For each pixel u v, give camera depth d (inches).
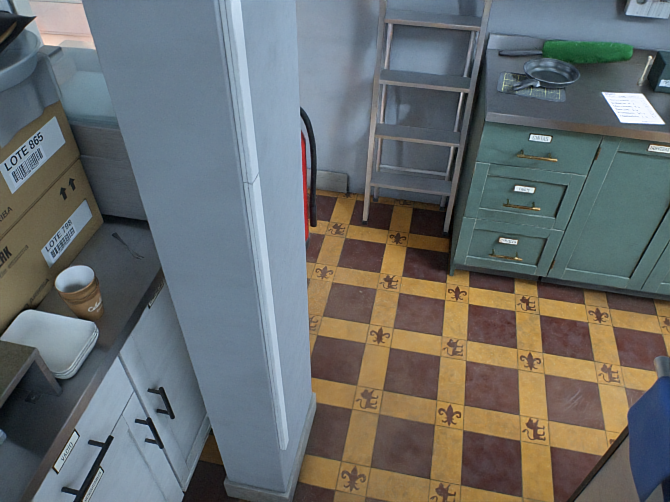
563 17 81.34
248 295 39.47
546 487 68.73
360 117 100.51
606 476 46.84
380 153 101.60
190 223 35.51
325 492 68.20
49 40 95.39
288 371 55.04
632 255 83.87
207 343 45.08
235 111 29.14
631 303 91.29
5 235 39.45
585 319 88.79
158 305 50.93
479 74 90.20
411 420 75.56
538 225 83.36
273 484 63.17
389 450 72.32
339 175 110.14
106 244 49.67
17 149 39.12
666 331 87.03
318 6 87.99
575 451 72.25
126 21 26.50
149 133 31.05
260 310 40.77
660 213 77.69
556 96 74.69
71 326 41.42
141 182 33.87
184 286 40.34
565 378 80.57
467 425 75.00
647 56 81.90
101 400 42.41
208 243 36.49
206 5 25.11
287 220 45.02
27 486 33.58
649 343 85.29
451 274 95.50
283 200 42.71
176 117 29.88
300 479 69.35
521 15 82.44
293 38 38.57
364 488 68.62
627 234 81.39
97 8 26.33
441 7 84.12
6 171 38.38
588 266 87.22
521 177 78.15
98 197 50.23
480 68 89.47
